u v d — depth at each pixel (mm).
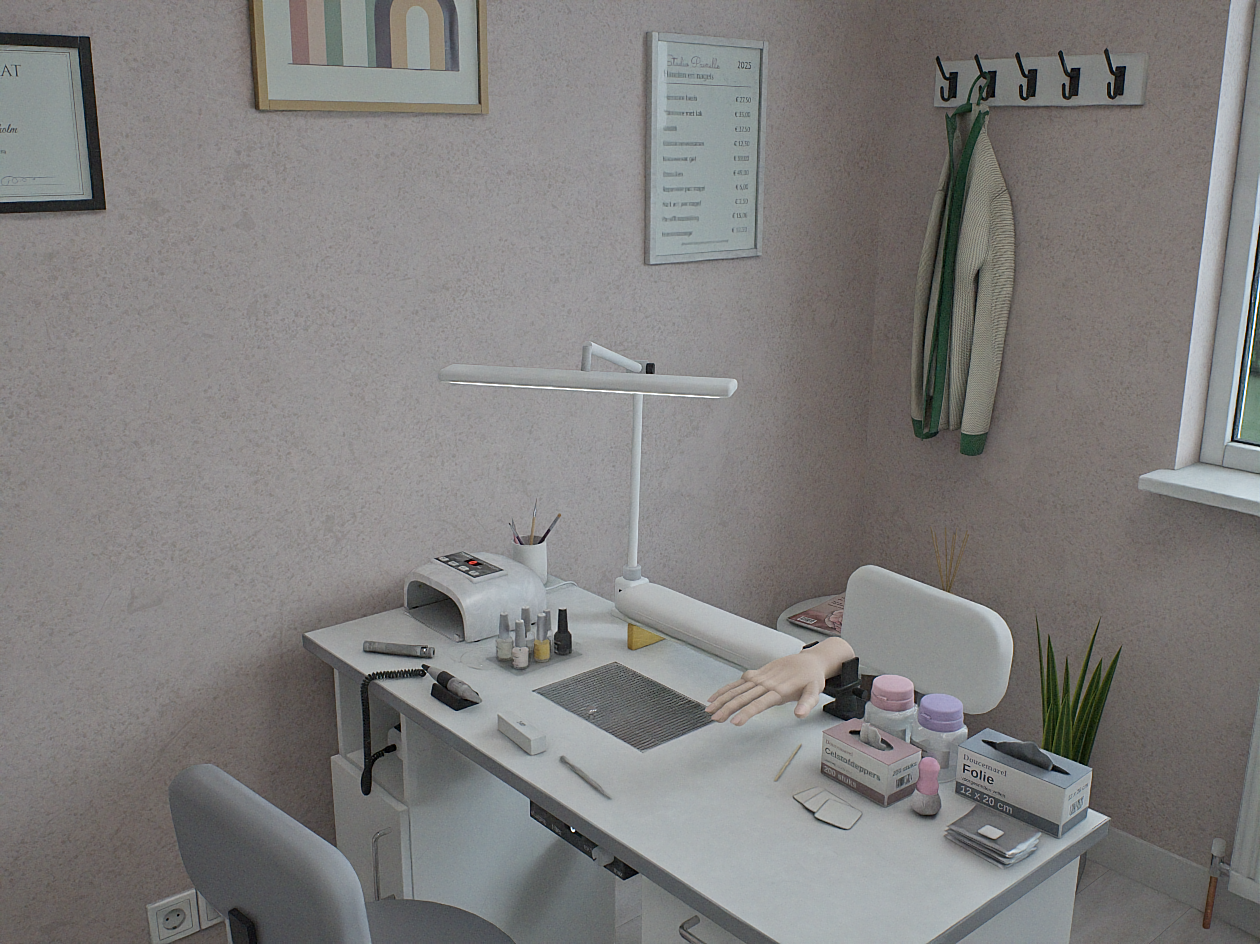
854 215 2912
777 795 1584
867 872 1417
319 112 1980
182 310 1898
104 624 1916
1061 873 1524
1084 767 1517
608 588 2625
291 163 1967
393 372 2170
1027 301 2711
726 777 1628
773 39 2620
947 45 2754
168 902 2075
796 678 1664
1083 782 1500
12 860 1892
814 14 2687
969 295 2662
